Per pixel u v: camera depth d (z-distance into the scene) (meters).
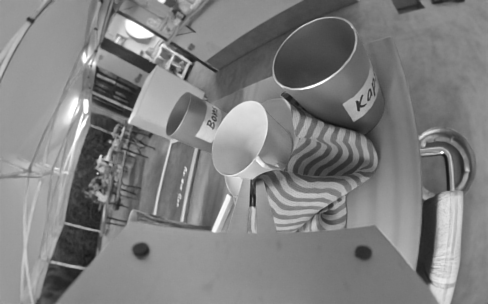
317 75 0.233
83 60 2.493
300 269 0.050
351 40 0.164
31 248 1.996
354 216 0.187
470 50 0.631
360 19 1.339
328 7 1.563
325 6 1.562
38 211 2.864
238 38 2.226
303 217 0.196
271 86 0.357
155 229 0.067
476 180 0.545
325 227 0.188
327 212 0.204
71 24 1.396
